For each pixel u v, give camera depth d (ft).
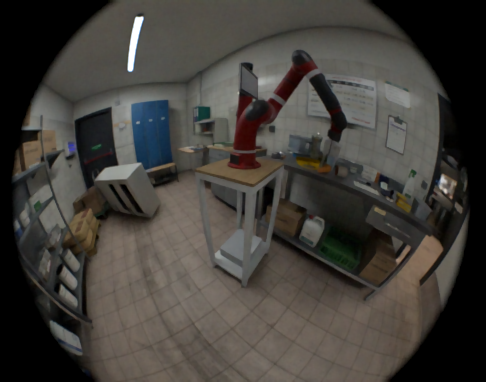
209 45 3.704
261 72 4.238
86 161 5.139
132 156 8.118
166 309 2.366
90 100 3.364
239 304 2.778
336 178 2.425
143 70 4.276
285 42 2.768
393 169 2.121
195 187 8.913
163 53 3.403
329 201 4.310
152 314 2.114
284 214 3.936
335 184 2.296
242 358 1.504
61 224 1.971
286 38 2.619
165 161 9.158
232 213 6.375
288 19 1.605
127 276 2.859
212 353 1.574
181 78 7.406
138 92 6.202
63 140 2.157
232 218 6.036
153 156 8.294
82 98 2.634
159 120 7.528
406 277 1.706
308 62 1.203
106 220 5.052
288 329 2.072
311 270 3.559
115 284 2.428
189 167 12.538
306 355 1.342
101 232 4.195
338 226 4.236
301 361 1.233
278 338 1.900
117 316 1.586
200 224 5.590
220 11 1.433
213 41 3.395
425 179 1.082
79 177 4.606
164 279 3.165
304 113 3.883
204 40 3.207
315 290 2.916
